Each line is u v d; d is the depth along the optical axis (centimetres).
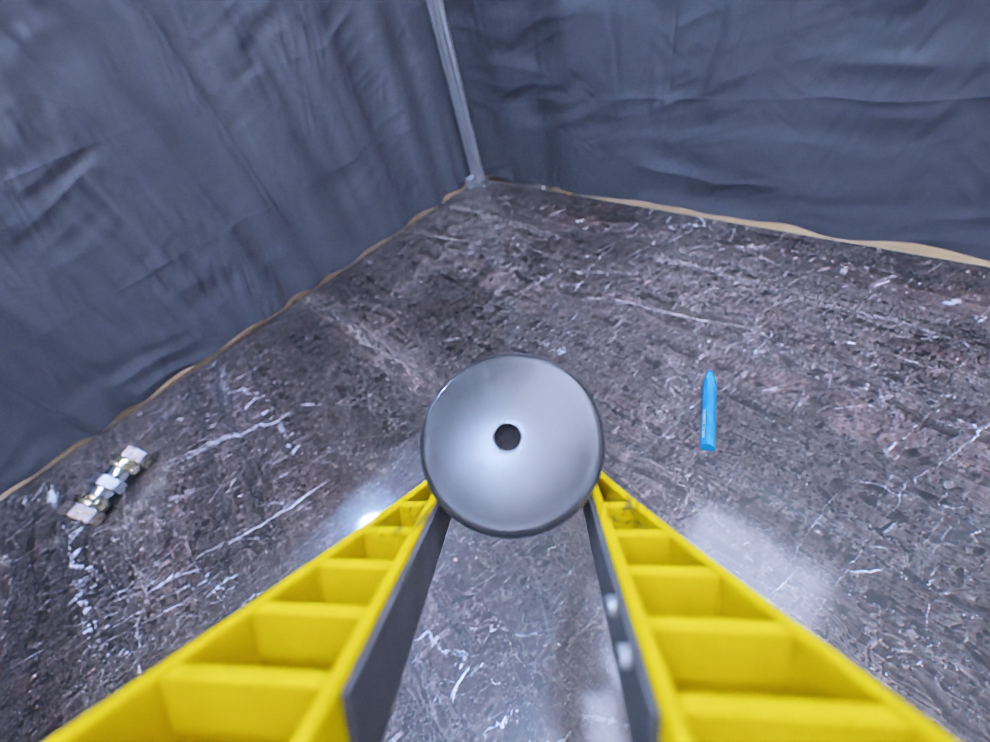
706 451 34.8
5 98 41.4
